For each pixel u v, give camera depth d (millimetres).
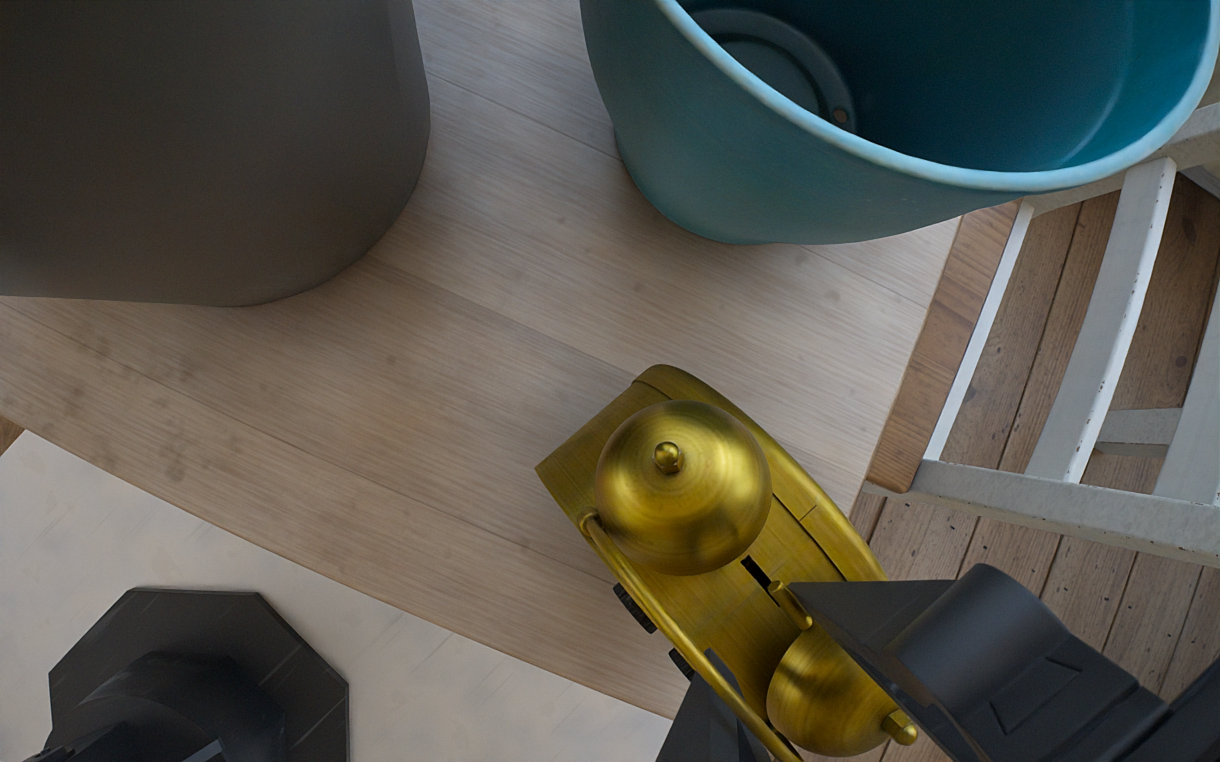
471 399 285
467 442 284
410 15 207
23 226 93
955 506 582
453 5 297
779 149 150
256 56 108
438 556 279
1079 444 482
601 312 294
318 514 275
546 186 295
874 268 309
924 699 94
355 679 421
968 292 633
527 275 291
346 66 149
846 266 308
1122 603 1120
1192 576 1140
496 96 296
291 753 405
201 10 87
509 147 295
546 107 298
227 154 123
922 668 86
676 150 187
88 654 395
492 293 289
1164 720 66
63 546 406
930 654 87
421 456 281
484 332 288
